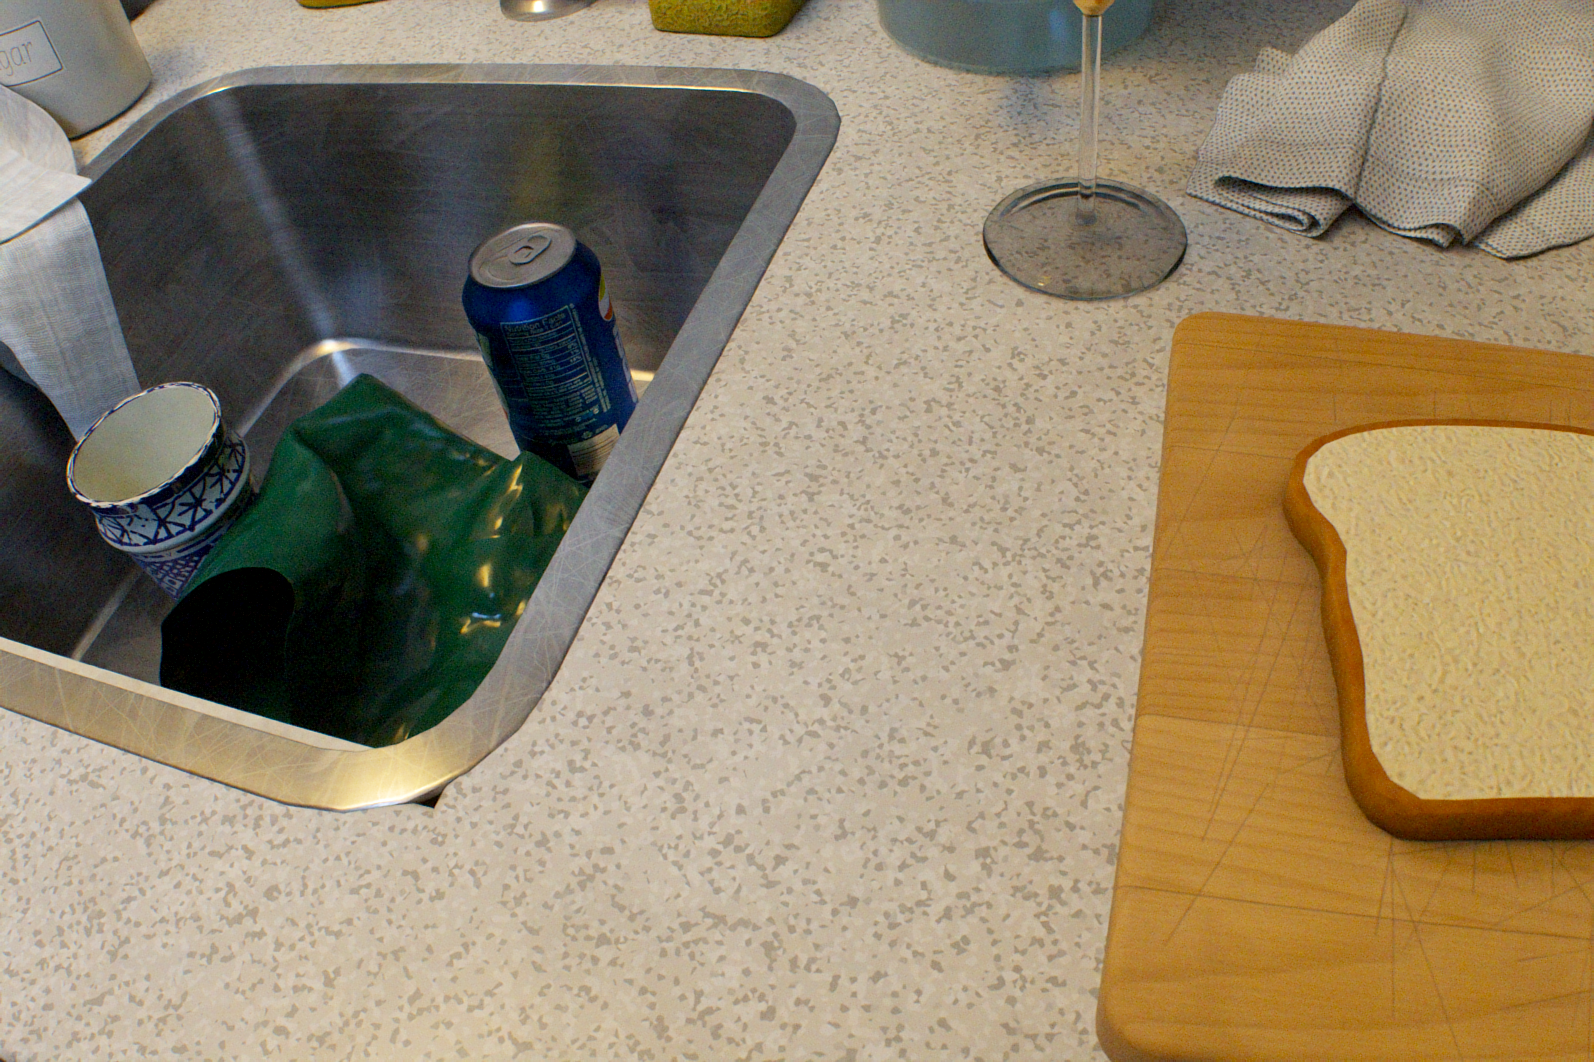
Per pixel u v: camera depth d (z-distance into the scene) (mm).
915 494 348
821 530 342
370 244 633
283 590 558
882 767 292
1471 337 371
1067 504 340
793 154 468
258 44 607
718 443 368
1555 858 235
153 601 572
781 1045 250
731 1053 249
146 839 294
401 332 676
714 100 514
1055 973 255
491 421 632
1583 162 422
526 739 306
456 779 300
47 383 497
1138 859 247
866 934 265
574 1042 253
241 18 637
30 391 513
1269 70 466
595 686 315
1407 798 235
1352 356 338
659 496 357
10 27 511
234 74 583
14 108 543
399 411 585
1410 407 323
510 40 566
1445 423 300
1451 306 381
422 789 298
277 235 638
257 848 290
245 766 305
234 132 592
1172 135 458
